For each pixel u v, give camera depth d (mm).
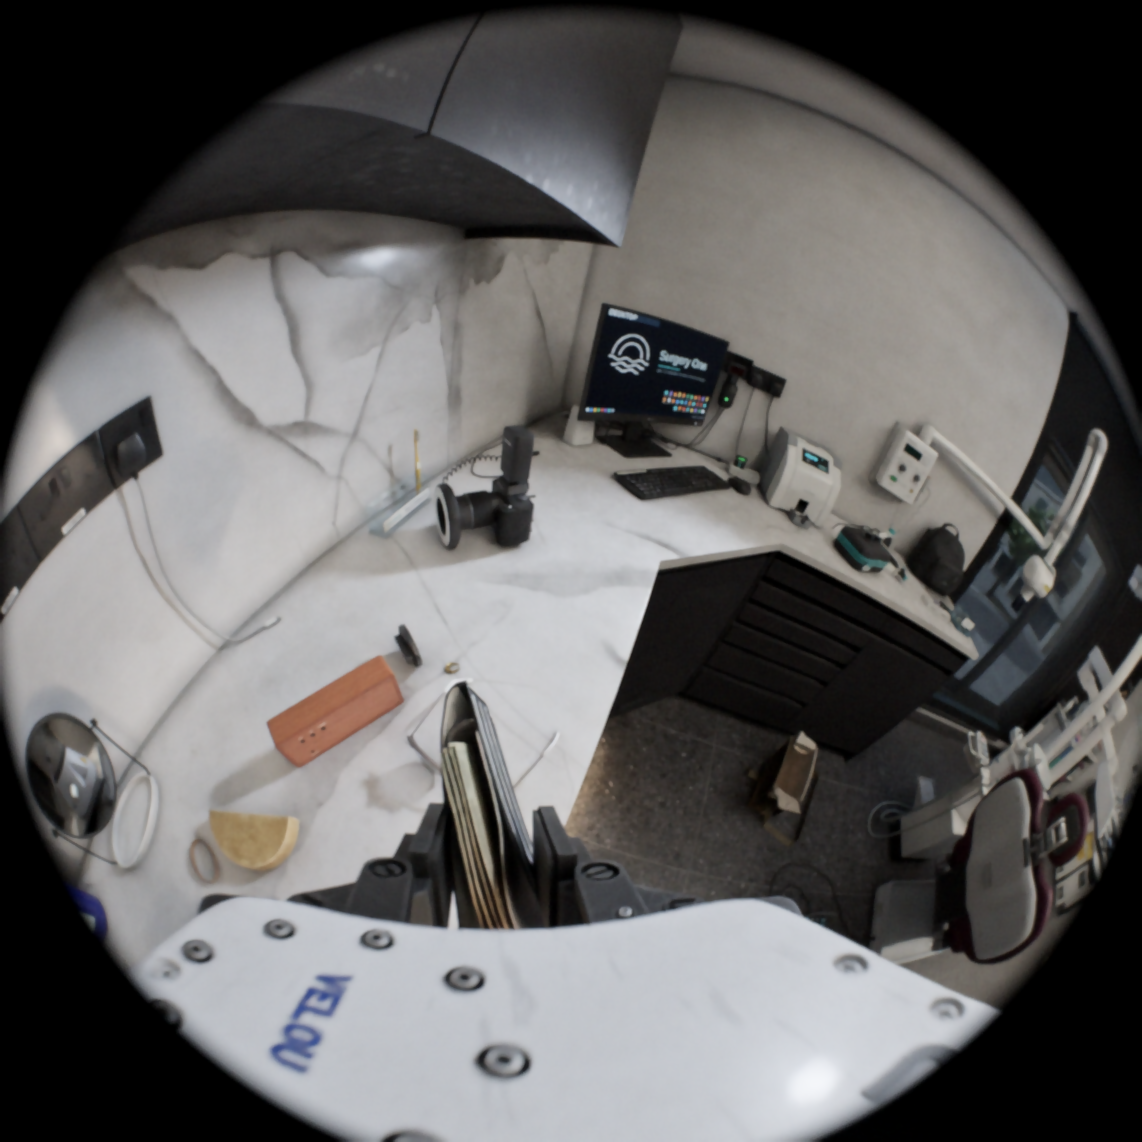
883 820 1210
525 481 714
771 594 1153
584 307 1207
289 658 449
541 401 1312
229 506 368
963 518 1048
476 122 104
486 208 352
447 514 617
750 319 1030
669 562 823
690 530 930
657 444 1351
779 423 1242
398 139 103
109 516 164
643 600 698
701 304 1060
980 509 973
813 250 739
